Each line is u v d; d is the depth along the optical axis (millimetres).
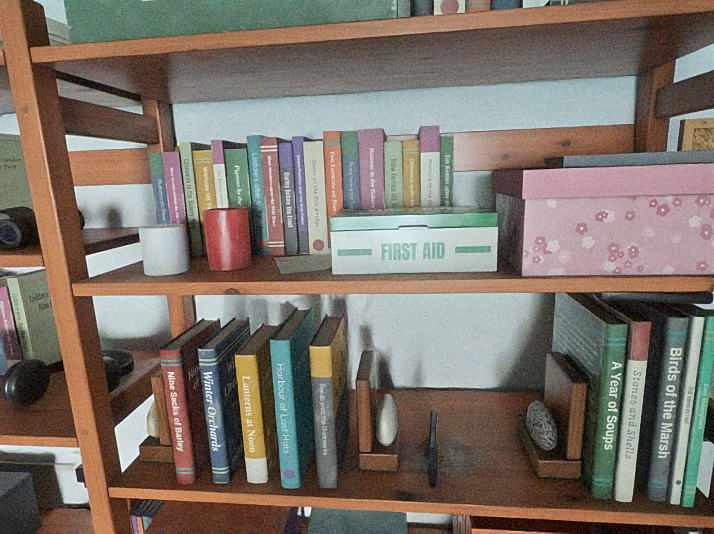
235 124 842
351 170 695
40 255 577
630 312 571
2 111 842
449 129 800
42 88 540
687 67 737
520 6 493
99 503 649
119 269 662
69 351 600
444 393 878
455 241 549
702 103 592
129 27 512
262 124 836
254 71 606
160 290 567
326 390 593
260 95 782
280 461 622
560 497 590
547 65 638
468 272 554
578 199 498
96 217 914
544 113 777
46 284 866
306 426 671
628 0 442
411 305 878
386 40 488
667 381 542
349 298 890
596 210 498
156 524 702
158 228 592
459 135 788
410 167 684
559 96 768
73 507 1084
